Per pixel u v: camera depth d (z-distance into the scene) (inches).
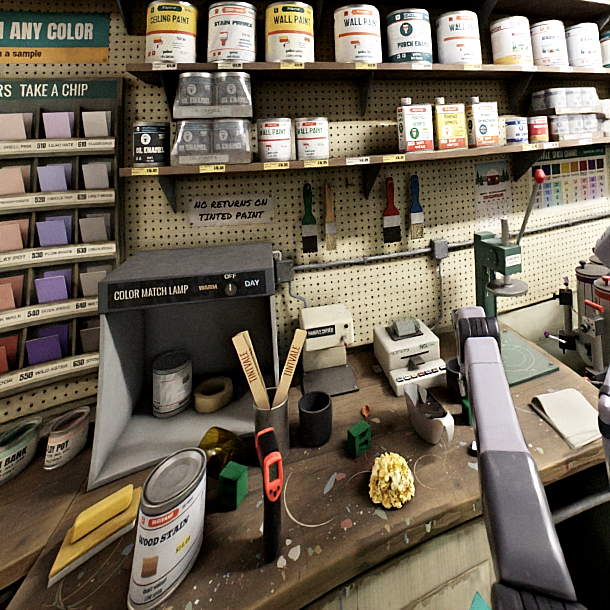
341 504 28.08
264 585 23.95
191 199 47.72
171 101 46.88
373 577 25.53
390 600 25.72
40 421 35.98
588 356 47.80
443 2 58.75
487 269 51.12
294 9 47.18
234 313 46.49
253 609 23.15
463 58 53.40
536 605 13.16
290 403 40.28
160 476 26.51
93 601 24.95
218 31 44.92
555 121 56.67
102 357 32.62
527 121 56.95
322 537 25.99
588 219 65.10
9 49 43.47
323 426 33.97
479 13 60.47
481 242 50.87
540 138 55.30
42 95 43.08
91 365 40.52
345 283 52.22
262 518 27.54
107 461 33.32
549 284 61.94
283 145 44.49
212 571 24.97
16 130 40.97
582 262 52.41
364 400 40.33
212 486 30.35
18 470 34.44
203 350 44.81
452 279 56.87
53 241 40.92
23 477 33.98
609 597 38.74
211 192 48.66
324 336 42.22
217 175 49.15
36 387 39.80
